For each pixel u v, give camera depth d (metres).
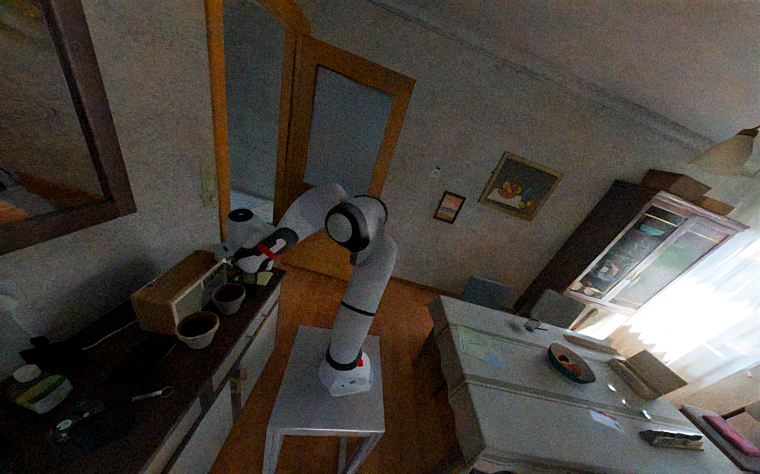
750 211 2.077
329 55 1.585
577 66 1.636
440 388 1.670
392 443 1.386
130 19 0.614
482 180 2.261
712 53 1.112
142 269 0.862
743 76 1.179
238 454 1.134
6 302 0.509
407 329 2.252
